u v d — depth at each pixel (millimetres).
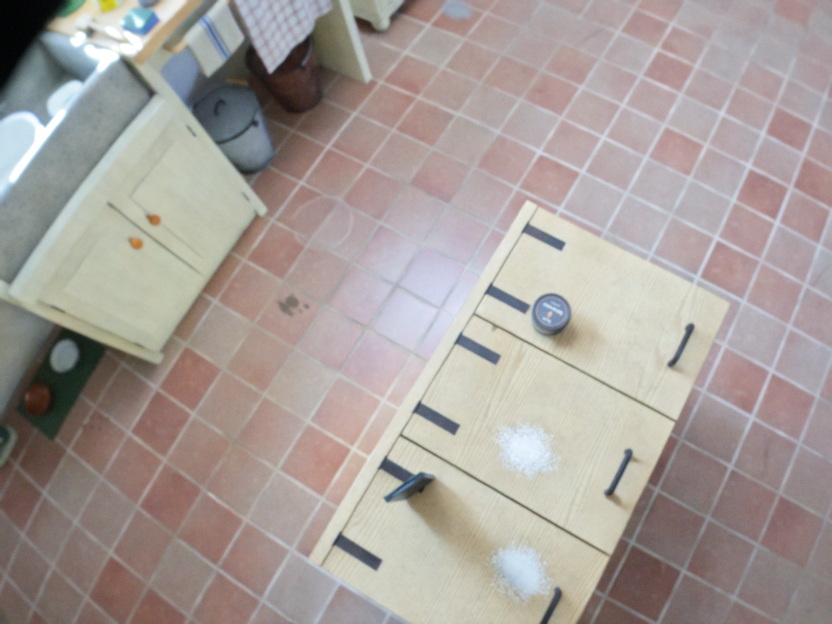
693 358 1031
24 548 1613
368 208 1930
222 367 1780
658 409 1006
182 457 1700
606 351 1036
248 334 1809
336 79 2093
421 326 1811
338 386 1759
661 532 1631
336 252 1886
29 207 1072
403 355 1784
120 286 1430
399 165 1976
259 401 1749
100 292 1370
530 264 1085
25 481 1675
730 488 1663
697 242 1885
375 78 2090
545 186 1947
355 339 1800
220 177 1598
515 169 1967
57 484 1674
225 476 1684
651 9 2186
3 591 1569
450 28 2157
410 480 817
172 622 1563
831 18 2198
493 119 2027
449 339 1045
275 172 1977
